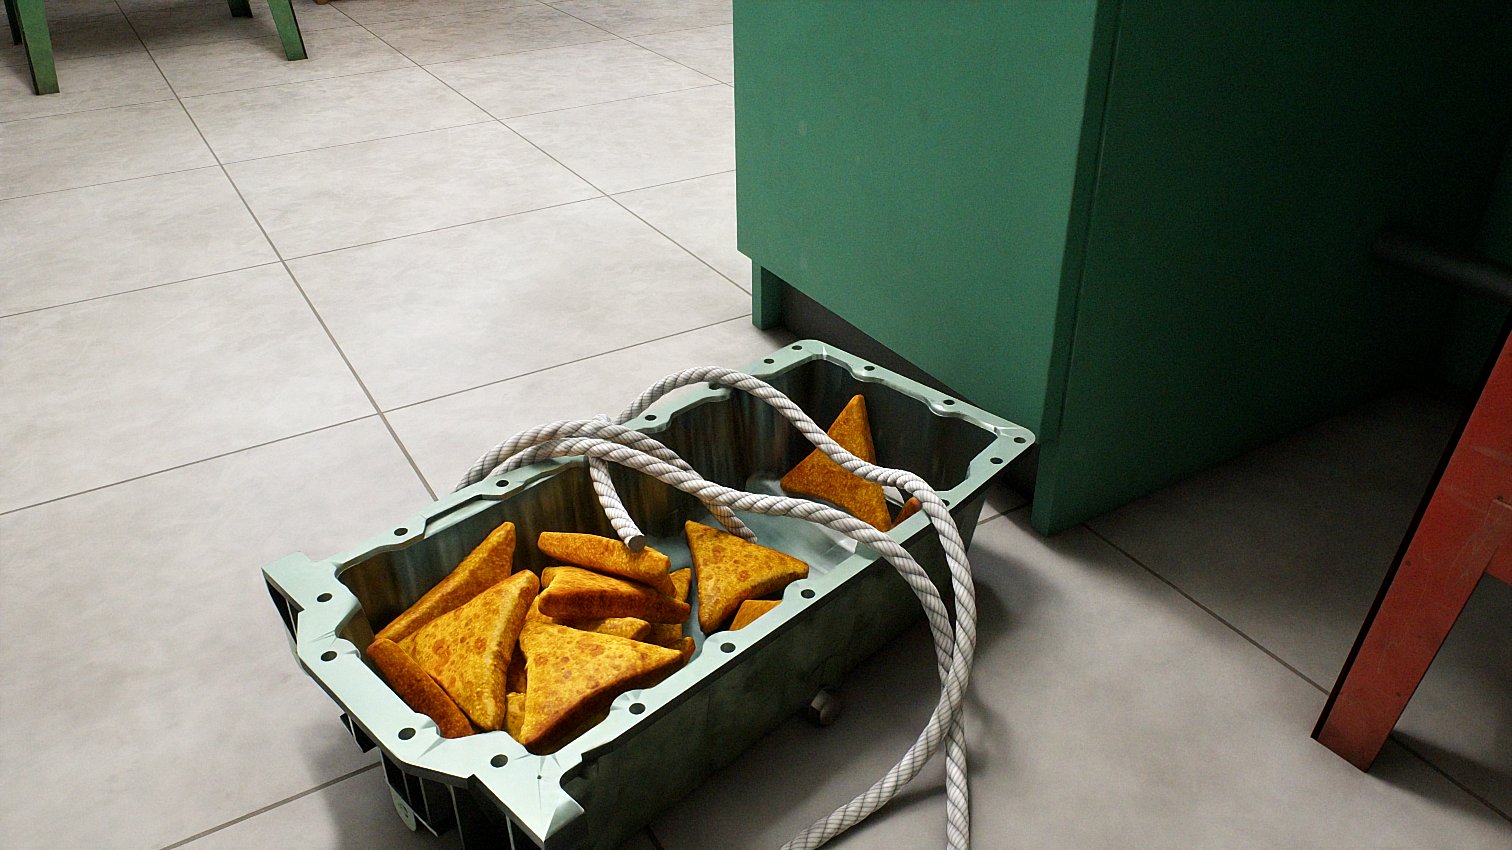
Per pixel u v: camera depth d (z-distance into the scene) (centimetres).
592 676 59.6
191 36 229.4
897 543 65.0
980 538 84.9
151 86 196.7
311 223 140.8
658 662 60.5
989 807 63.6
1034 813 63.3
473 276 126.6
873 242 90.5
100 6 255.8
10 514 88.3
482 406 102.1
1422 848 61.1
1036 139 72.2
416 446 96.4
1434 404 101.2
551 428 72.7
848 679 72.3
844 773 65.8
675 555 80.3
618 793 58.3
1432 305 100.1
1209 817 62.9
